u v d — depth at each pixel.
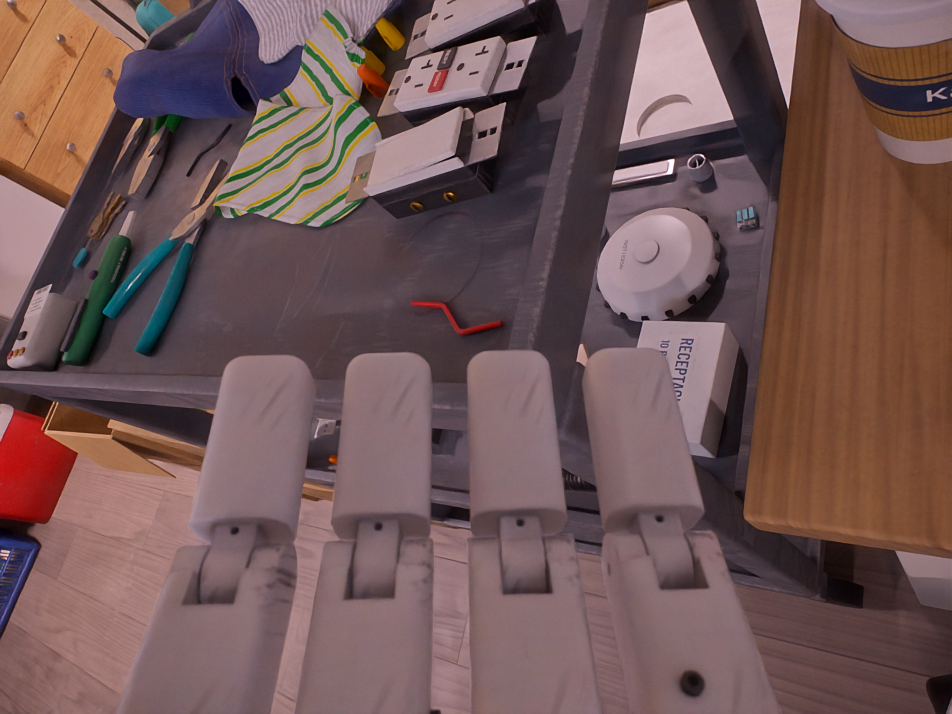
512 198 0.330
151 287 0.540
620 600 0.085
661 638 0.077
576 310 0.289
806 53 0.382
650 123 1.243
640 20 0.342
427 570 0.085
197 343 0.460
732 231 0.649
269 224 0.466
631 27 0.333
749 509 0.305
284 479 0.093
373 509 0.089
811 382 0.311
